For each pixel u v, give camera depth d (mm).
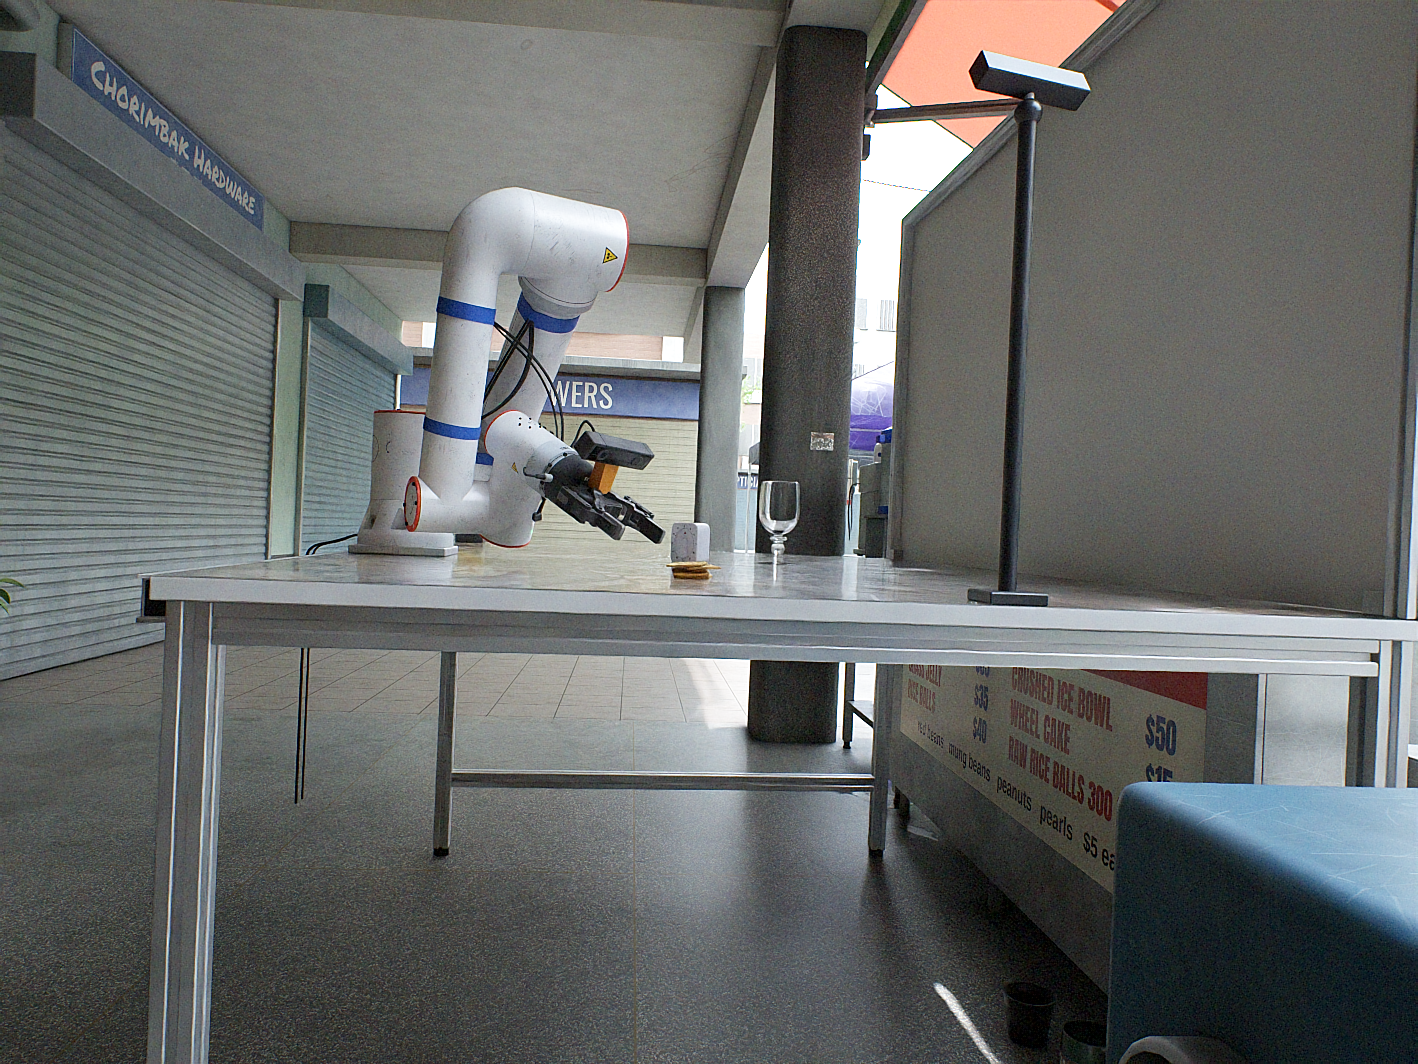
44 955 1893
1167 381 1479
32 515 4872
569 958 1980
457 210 7814
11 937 1964
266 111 6034
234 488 7330
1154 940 332
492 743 3848
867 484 3909
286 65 5398
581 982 1879
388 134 6314
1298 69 1227
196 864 863
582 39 4962
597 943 2057
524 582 971
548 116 5924
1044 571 1849
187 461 6545
